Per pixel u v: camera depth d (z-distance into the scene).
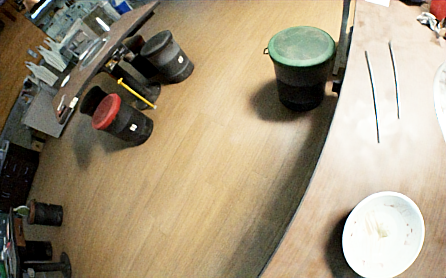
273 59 0.754
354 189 0.218
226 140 1.157
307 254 0.204
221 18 1.904
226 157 1.106
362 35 0.318
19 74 2.081
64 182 1.778
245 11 1.801
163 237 1.013
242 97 1.261
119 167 1.436
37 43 2.193
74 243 1.281
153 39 1.305
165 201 1.125
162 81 1.725
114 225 1.191
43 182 2.136
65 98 0.933
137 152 1.422
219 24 1.848
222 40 1.668
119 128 1.179
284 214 0.845
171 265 0.909
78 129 2.155
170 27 2.335
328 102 1.011
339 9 1.325
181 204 1.074
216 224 0.944
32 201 1.244
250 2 1.875
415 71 0.239
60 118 0.811
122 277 0.963
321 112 1.002
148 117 1.479
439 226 0.134
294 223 0.230
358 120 0.255
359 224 0.187
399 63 0.259
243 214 0.919
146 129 1.393
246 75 1.340
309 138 0.967
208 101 1.363
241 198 0.963
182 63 1.460
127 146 1.507
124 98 1.899
